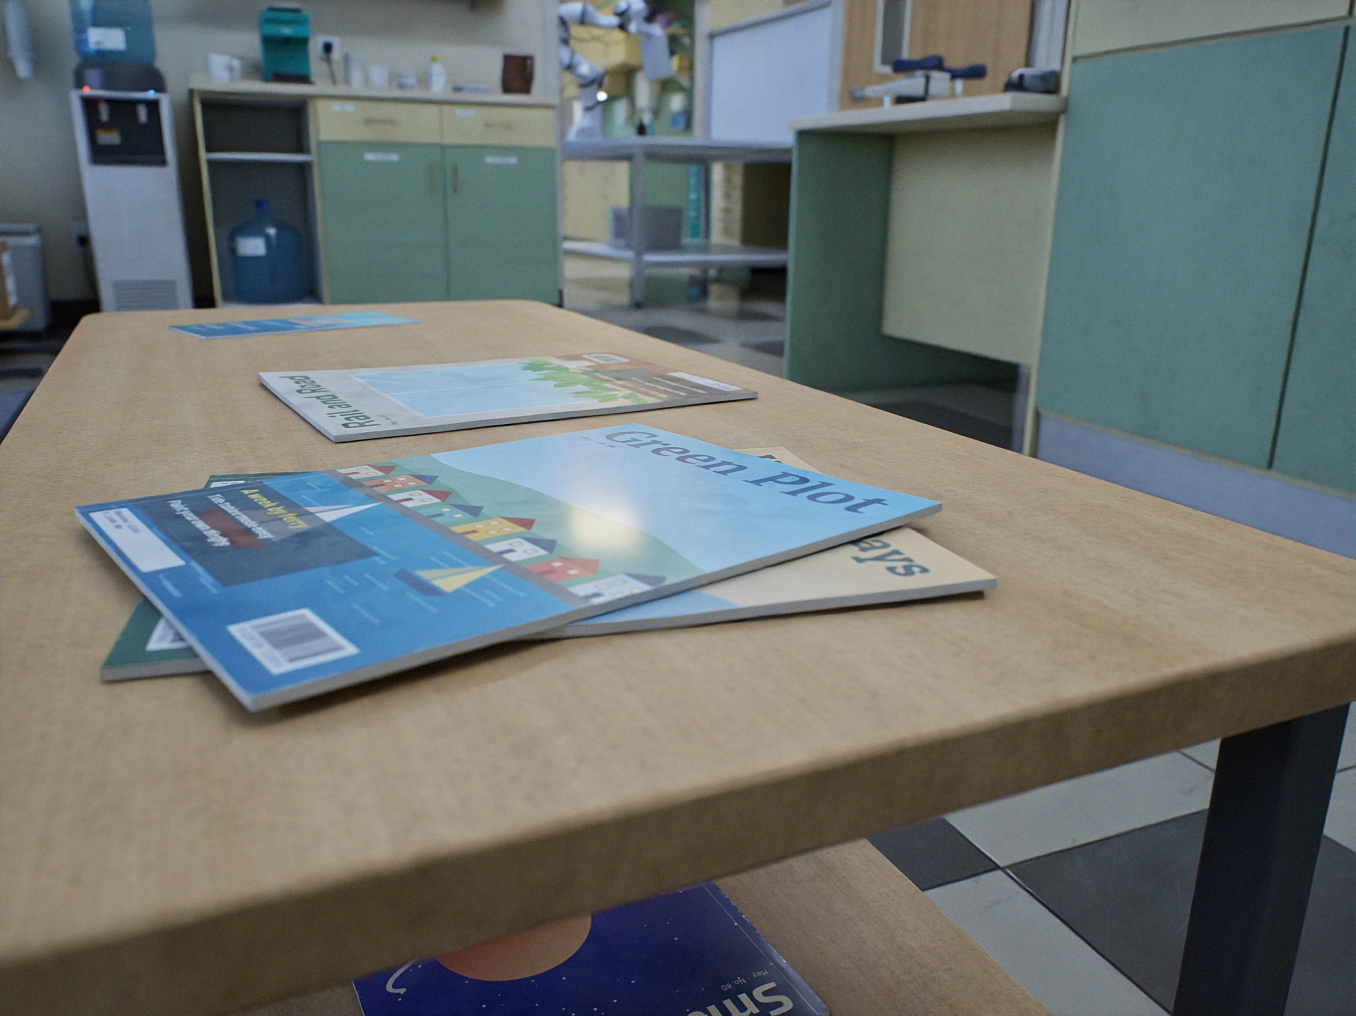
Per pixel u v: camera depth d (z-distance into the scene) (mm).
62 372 763
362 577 345
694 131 9116
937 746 271
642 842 240
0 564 378
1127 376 2042
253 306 4091
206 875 209
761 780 251
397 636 299
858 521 406
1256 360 1783
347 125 3958
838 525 402
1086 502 473
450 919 225
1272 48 1699
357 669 279
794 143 2864
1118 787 1038
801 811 258
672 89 9442
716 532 395
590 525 401
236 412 637
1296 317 1716
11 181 4025
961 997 546
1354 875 907
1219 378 1853
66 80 4008
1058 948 814
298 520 402
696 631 329
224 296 4409
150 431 585
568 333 1006
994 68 5254
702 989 543
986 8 5150
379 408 631
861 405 683
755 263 5520
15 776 243
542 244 4364
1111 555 403
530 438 539
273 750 256
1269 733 391
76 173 4100
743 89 6644
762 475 475
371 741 261
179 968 202
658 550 374
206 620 309
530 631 312
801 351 3024
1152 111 1925
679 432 599
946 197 2773
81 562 381
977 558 398
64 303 4195
